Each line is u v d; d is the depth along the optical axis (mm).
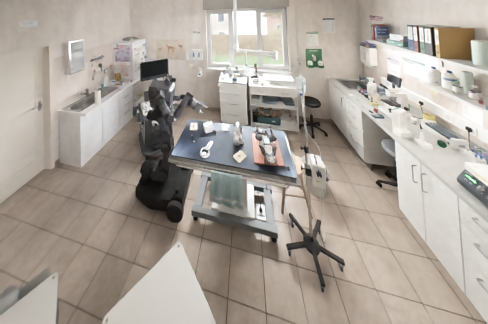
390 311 1255
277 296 1340
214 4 3790
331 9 3281
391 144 2079
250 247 1618
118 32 3971
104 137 2940
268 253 1574
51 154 2525
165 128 2077
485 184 1194
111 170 2464
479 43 1442
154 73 3128
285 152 1807
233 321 1241
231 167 1683
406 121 1900
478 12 1546
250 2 3601
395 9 2404
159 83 2190
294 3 3442
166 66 3230
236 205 1606
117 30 3943
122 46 3731
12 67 2250
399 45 2163
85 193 2164
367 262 1495
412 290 1342
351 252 1559
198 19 3931
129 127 3362
